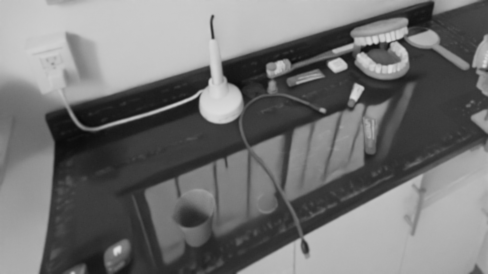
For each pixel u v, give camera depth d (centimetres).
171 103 101.3
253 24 106.4
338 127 95.4
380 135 93.7
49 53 80.3
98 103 91.7
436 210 108.8
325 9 116.4
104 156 87.6
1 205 96.7
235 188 81.4
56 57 81.2
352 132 94.2
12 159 92.3
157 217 76.1
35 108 89.0
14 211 98.9
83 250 71.9
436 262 127.5
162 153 88.4
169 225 74.9
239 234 73.6
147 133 93.0
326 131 94.3
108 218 76.1
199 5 96.1
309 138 92.5
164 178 83.1
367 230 94.3
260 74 111.1
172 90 99.6
